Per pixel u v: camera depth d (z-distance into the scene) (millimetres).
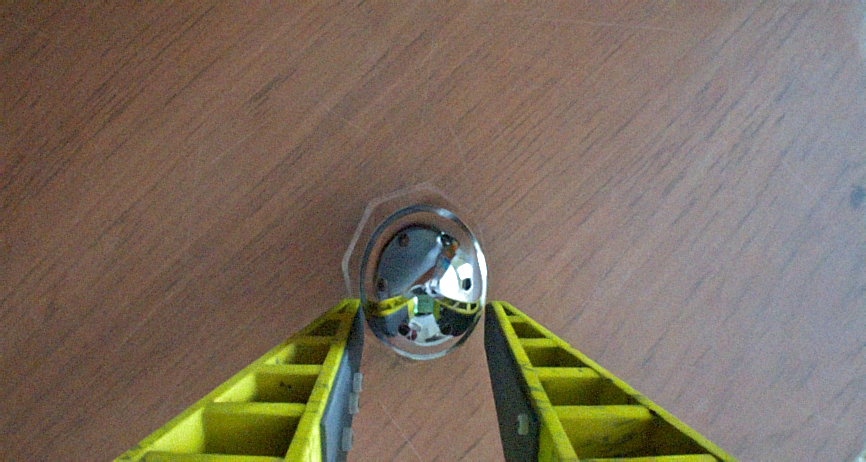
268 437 76
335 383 86
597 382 89
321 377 86
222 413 74
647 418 76
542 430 74
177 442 70
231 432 75
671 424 73
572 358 97
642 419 76
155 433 68
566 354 99
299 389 88
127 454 63
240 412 75
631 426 76
